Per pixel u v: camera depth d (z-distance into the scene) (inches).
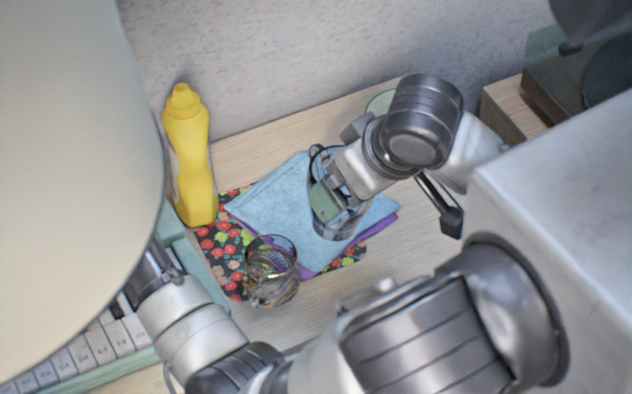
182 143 55.53
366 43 65.11
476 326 31.89
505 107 69.72
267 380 39.98
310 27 62.33
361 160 47.13
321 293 56.41
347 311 35.62
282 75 63.74
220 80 61.85
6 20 20.97
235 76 62.16
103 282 25.88
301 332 54.86
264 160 62.47
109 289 26.16
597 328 30.48
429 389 30.98
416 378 31.05
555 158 33.34
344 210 48.86
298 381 36.41
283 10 60.64
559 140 33.83
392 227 59.20
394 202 59.83
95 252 25.33
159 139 29.70
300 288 56.63
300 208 59.20
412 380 31.08
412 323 31.13
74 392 51.94
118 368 52.45
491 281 32.10
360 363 32.00
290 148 63.06
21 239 23.29
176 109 55.25
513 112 69.42
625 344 29.59
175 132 55.57
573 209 32.01
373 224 58.87
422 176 47.45
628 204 32.11
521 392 33.01
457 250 58.14
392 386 31.34
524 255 32.27
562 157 33.36
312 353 35.13
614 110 34.69
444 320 31.37
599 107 34.80
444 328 31.25
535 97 68.37
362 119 48.40
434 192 47.45
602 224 31.63
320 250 57.26
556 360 32.63
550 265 31.30
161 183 28.58
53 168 23.33
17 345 24.49
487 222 33.36
